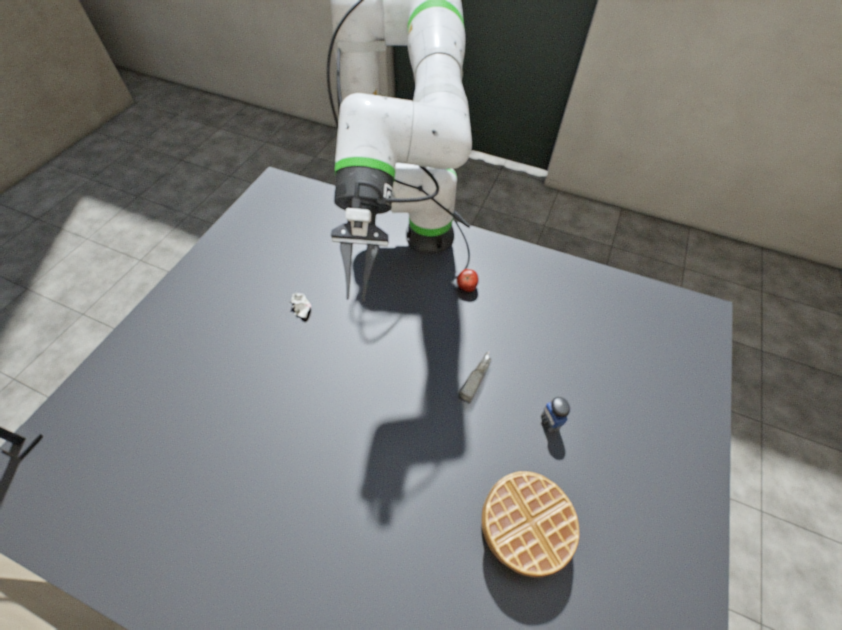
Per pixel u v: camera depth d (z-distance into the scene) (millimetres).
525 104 2592
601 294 1271
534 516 836
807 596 1595
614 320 1220
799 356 2158
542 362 1144
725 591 861
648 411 1070
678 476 984
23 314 2266
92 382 1104
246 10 2775
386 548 899
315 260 1337
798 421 1970
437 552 896
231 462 995
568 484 973
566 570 879
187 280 1290
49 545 898
